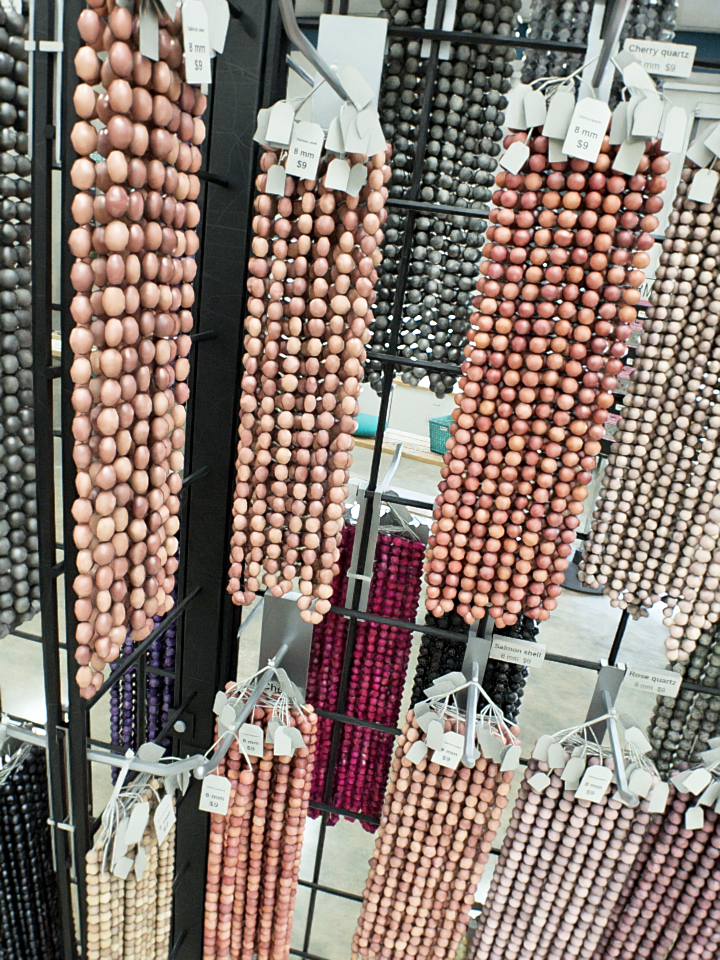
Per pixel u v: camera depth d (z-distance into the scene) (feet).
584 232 0.909
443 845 1.304
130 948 1.001
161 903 1.093
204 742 1.438
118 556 0.766
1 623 0.834
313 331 1.025
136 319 0.722
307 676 1.497
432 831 1.284
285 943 1.517
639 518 1.040
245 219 1.092
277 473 1.105
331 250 1.029
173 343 0.777
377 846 1.354
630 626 9.307
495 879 1.319
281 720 1.230
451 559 1.139
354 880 4.972
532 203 0.909
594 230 0.924
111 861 0.897
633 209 0.892
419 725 1.211
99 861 0.869
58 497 10.964
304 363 1.066
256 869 1.371
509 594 1.134
